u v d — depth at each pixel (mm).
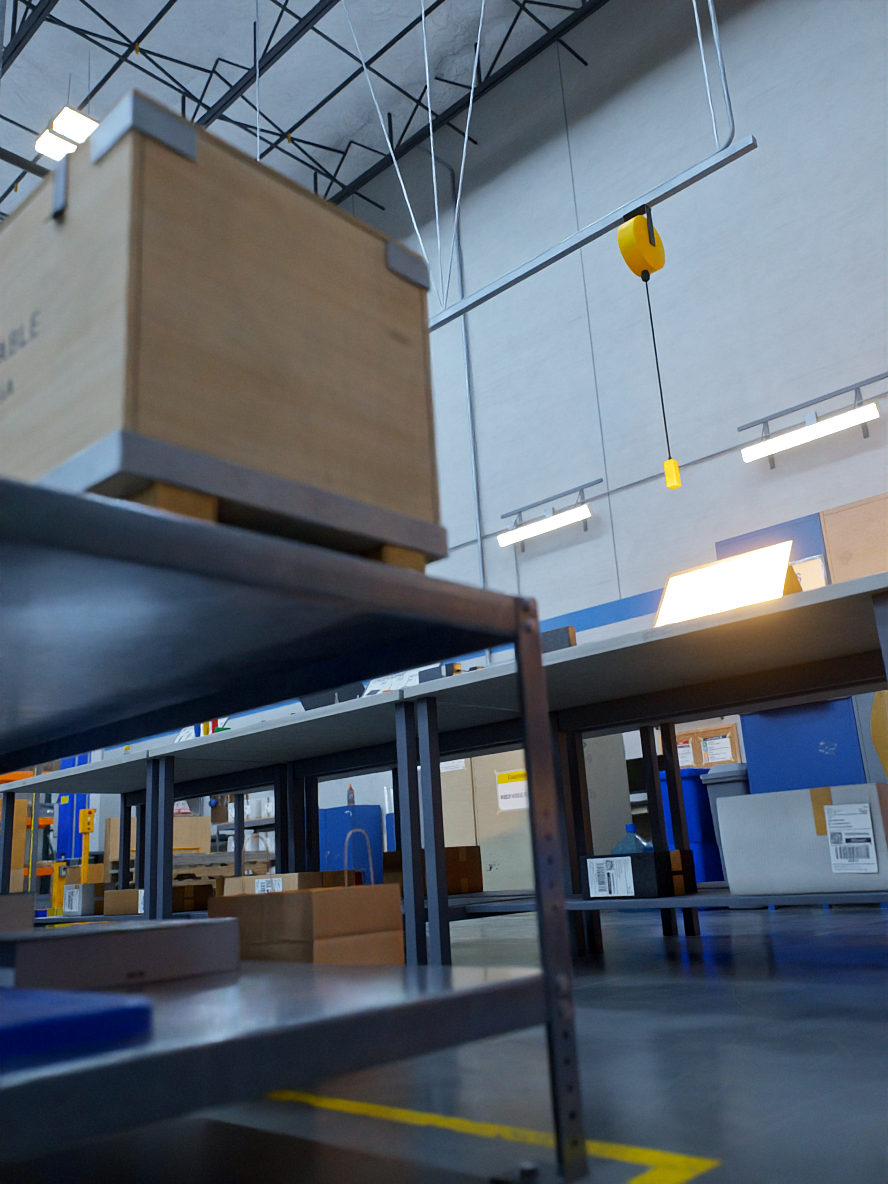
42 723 1828
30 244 1134
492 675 2817
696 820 5442
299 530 1083
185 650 1331
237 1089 761
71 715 1765
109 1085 692
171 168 1030
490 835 6364
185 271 1012
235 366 1033
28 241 1139
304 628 1255
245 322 1058
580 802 3488
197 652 1348
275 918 1666
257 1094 772
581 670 2789
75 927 1424
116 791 5374
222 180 1082
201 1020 859
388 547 1142
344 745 4078
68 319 1030
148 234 987
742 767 5324
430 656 1296
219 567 864
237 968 1332
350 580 975
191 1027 821
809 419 8574
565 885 3356
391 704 3149
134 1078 706
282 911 1664
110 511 799
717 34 4057
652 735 4106
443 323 4975
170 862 3940
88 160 1062
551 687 3031
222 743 3783
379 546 1145
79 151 1086
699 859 5399
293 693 1486
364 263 1233
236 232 1079
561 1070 1025
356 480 1130
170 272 997
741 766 5331
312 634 1289
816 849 2315
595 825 5885
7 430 1090
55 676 1439
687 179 4030
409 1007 902
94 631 1203
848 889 2254
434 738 3025
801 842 2340
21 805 11690
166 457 935
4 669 1373
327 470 1099
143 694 1616
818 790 2335
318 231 1182
